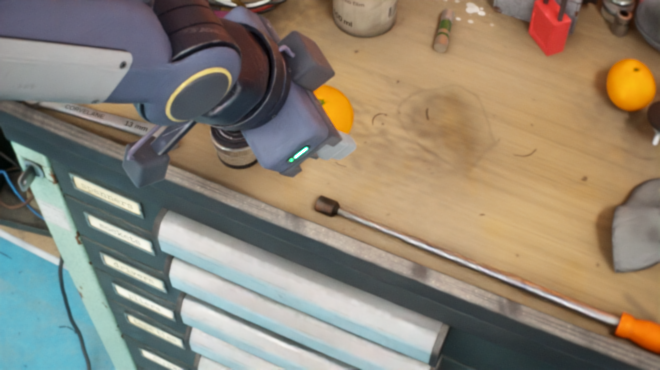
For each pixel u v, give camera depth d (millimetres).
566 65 903
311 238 764
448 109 869
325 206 790
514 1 925
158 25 464
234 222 804
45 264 1878
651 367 688
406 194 812
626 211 759
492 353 790
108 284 1091
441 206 805
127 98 472
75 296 1833
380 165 831
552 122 860
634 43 923
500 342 756
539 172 825
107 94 455
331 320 817
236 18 621
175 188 806
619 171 825
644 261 751
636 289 752
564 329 710
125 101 474
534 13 903
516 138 848
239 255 825
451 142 846
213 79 497
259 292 840
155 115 501
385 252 755
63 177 914
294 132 595
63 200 960
